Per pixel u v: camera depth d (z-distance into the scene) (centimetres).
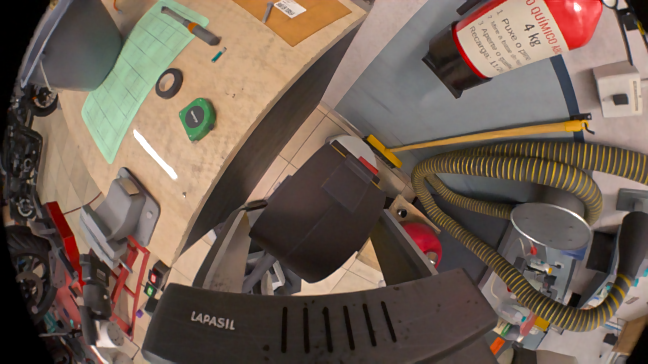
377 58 57.6
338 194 8.5
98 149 21.9
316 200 8.2
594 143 17.4
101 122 21.5
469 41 22.1
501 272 47.3
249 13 31.9
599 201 15.8
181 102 29.8
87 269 13.4
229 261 6.6
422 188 89.2
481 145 58.8
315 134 125.4
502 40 16.8
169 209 30.2
